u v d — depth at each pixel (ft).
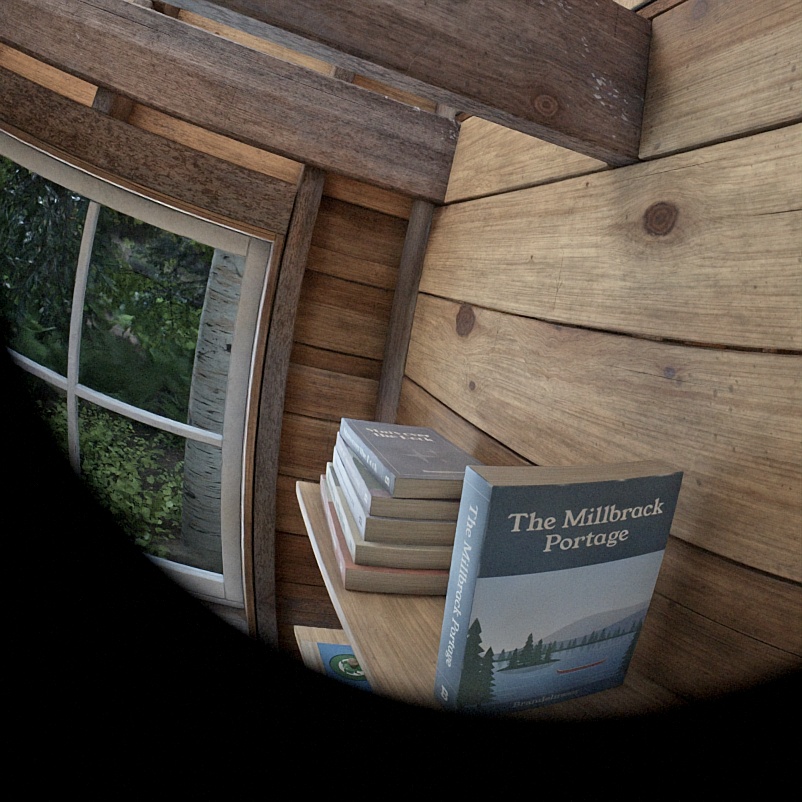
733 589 0.794
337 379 3.079
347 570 1.054
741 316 1.141
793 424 0.907
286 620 2.184
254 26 1.196
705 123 1.470
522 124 1.570
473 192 2.767
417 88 1.432
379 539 1.184
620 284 1.554
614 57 1.733
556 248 1.919
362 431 1.665
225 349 5.757
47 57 1.885
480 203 2.638
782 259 1.101
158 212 2.587
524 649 0.678
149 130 2.714
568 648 0.723
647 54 1.818
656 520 0.918
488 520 0.741
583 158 1.962
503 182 2.488
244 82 2.604
